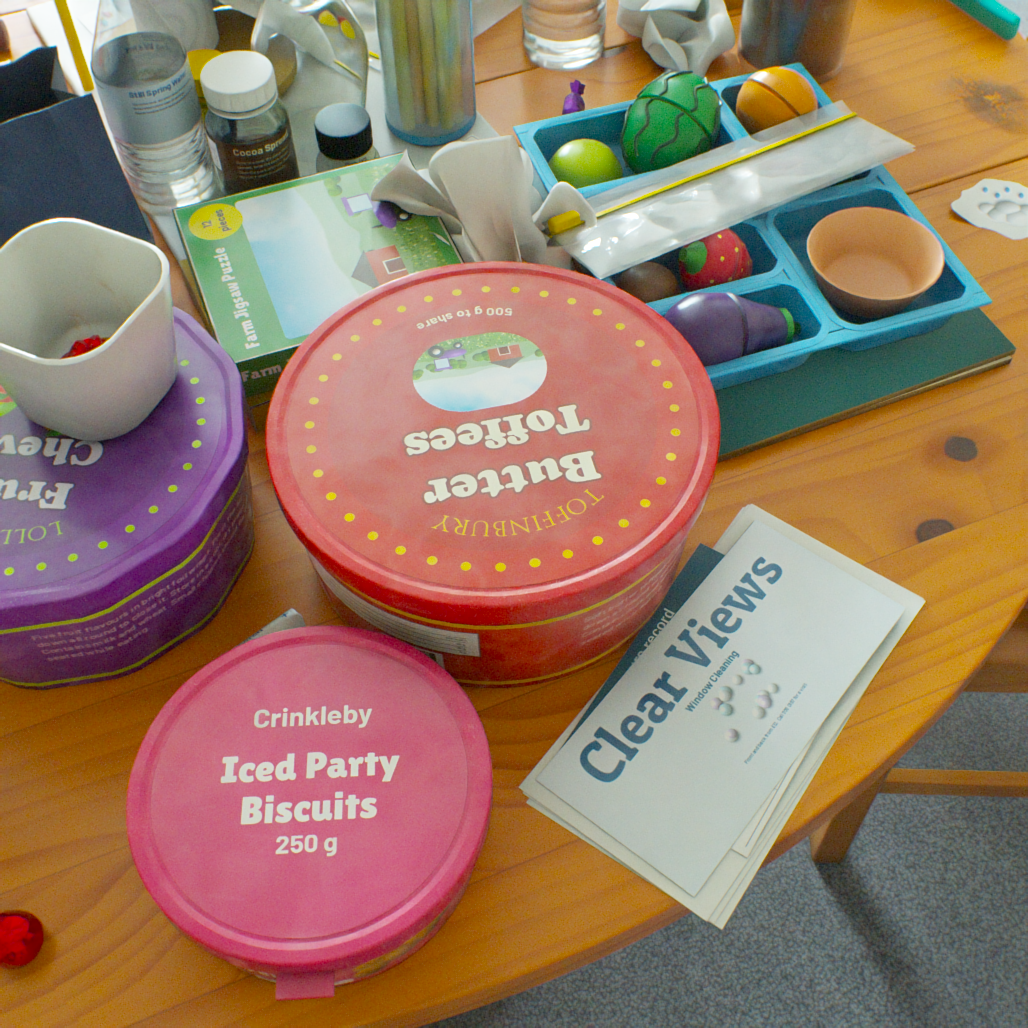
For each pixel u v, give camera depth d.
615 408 0.650
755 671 0.664
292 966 0.521
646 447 0.634
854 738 0.647
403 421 0.646
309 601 0.699
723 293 0.756
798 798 0.628
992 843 1.404
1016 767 1.458
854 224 0.819
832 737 0.646
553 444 0.636
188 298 0.839
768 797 0.625
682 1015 1.300
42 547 0.606
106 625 0.623
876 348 0.793
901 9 1.028
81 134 0.703
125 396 0.618
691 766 0.634
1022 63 0.984
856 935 1.346
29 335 0.653
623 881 0.604
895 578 0.704
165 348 0.634
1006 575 0.705
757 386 0.776
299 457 0.633
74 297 0.666
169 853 0.548
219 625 0.690
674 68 0.970
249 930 0.528
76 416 0.616
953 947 1.338
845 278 0.822
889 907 1.363
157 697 0.664
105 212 0.725
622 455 0.631
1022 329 0.816
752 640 0.675
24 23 1.028
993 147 0.924
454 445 0.636
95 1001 0.574
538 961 0.582
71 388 0.595
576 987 1.317
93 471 0.633
